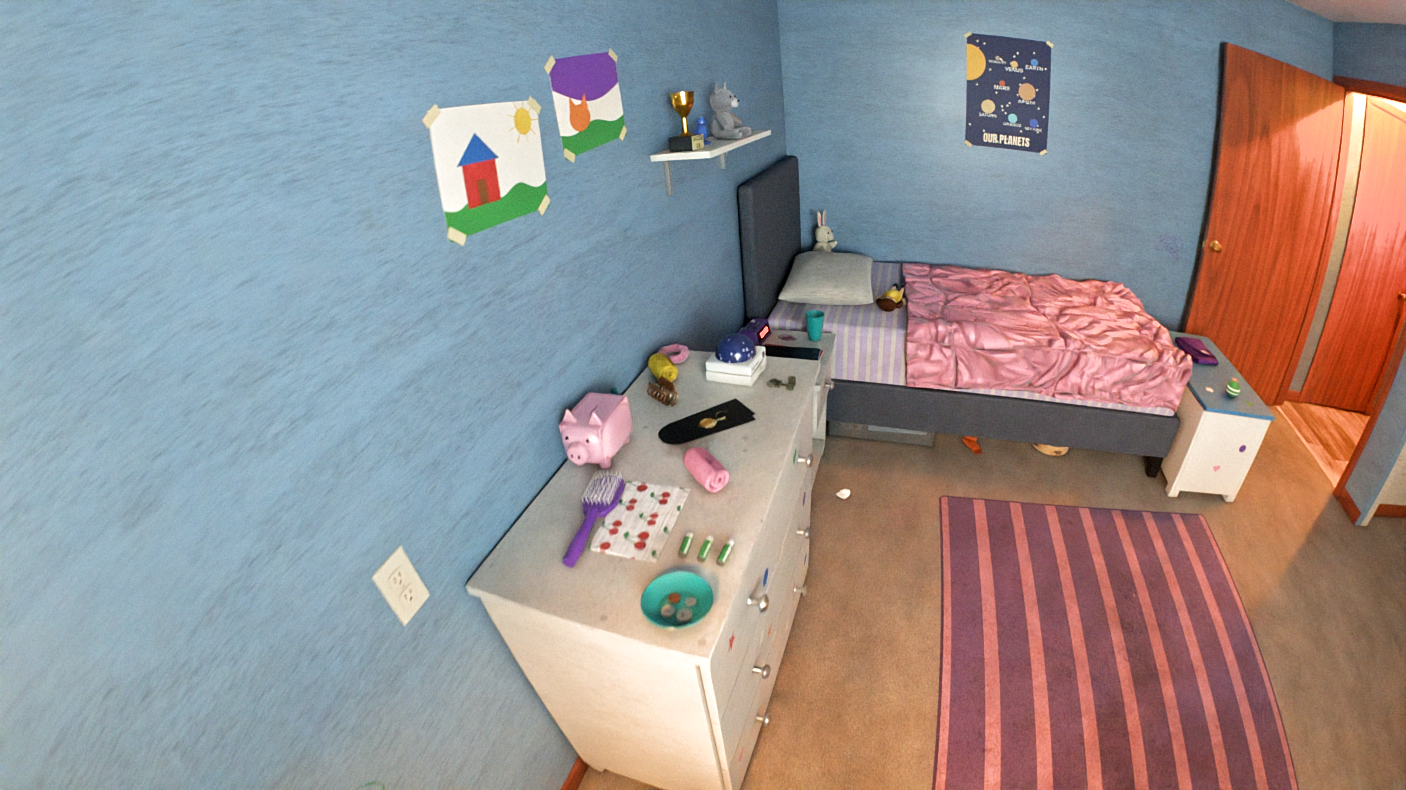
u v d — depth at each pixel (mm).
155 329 361
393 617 717
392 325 689
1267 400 2337
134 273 327
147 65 273
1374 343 1862
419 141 671
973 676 1453
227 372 454
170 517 387
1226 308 2227
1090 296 2365
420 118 661
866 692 1473
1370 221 1572
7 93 132
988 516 2020
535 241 978
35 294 222
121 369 327
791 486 1287
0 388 193
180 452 401
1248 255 2028
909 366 2187
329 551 606
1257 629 1272
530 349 1009
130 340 334
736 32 1875
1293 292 1975
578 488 1070
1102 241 2477
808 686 1517
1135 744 1117
